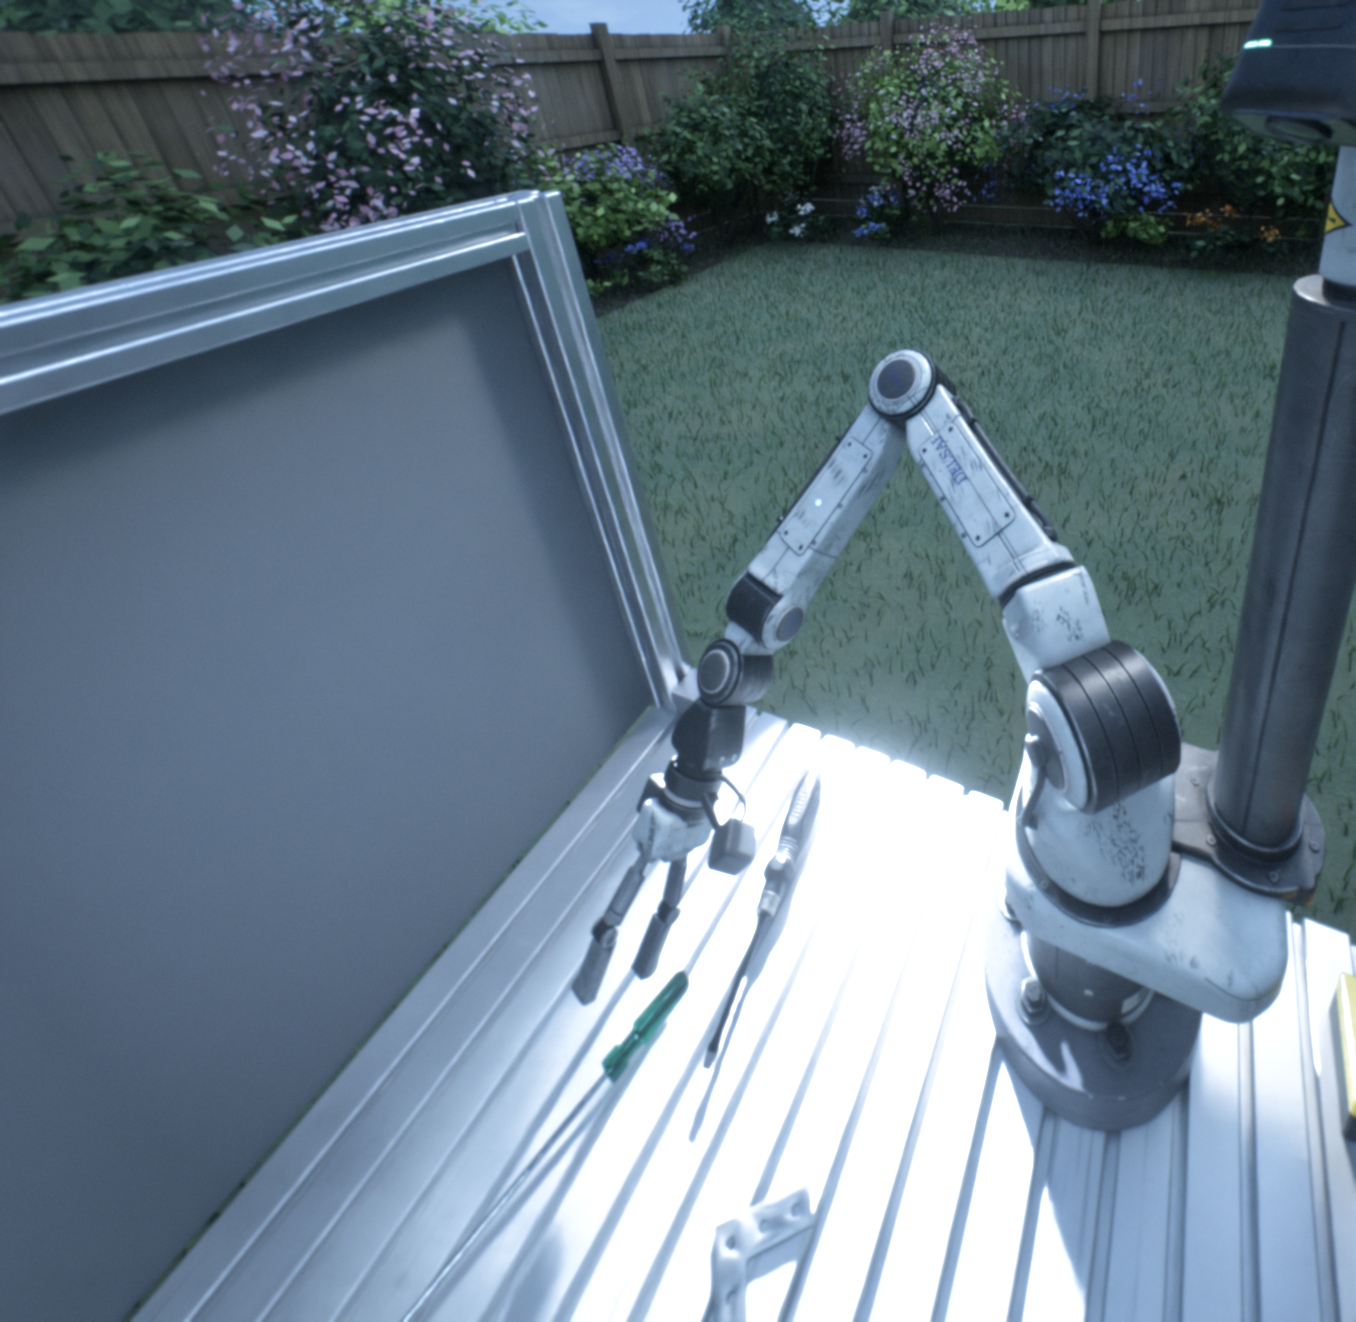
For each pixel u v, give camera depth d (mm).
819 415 2935
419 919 535
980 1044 484
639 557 668
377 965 509
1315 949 524
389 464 484
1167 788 415
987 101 5673
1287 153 4137
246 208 2783
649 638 697
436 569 522
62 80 2803
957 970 530
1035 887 418
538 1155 439
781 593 525
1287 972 512
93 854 366
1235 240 4444
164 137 3117
